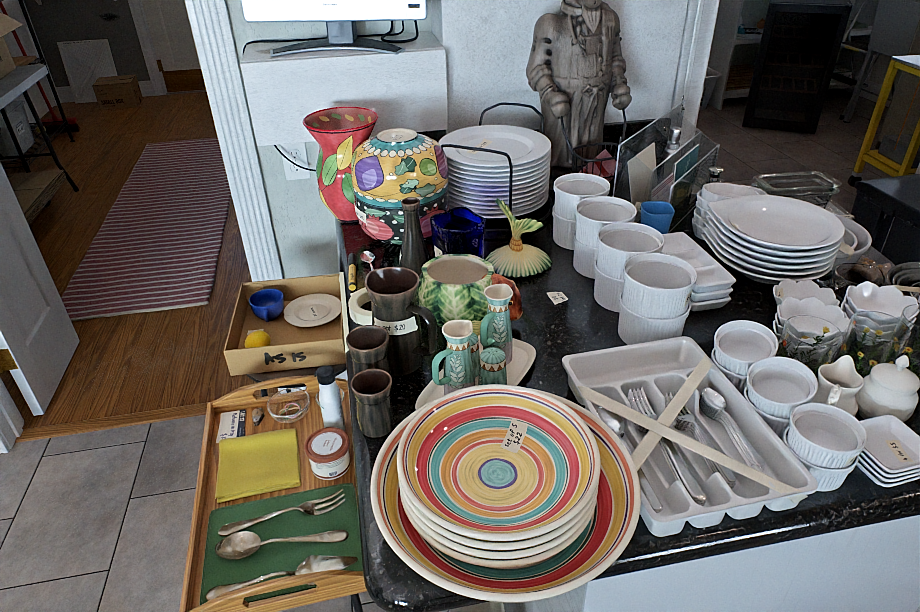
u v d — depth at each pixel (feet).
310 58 4.979
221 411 4.580
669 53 5.653
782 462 2.831
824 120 15.738
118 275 10.316
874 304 3.697
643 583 2.904
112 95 17.624
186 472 6.896
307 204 6.353
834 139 14.656
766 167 13.408
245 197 6.141
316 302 5.701
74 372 8.335
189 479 6.815
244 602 3.293
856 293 3.698
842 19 13.489
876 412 3.073
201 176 13.646
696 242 4.696
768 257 3.910
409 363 3.488
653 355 3.494
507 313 3.383
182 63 18.577
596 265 4.075
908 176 7.790
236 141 5.830
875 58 15.052
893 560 3.251
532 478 2.596
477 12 5.156
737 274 4.318
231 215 12.084
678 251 4.200
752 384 3.143
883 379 3.025
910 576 3.385
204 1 5.186
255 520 3.767
